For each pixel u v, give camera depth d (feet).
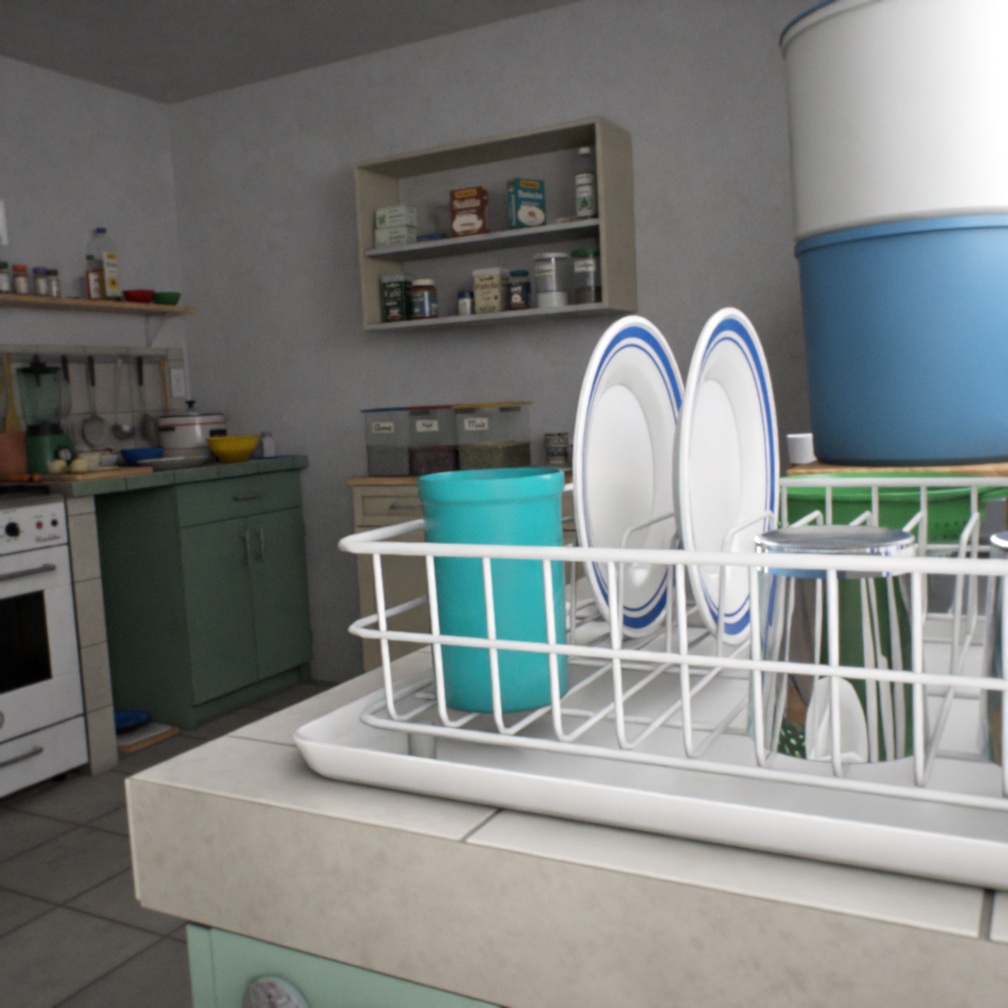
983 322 3.161
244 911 1.620
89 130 12.392
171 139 13.523
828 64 3.255
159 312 12.990
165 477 10.817
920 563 1.207
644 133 10.479
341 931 1.527
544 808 1.447
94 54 11.464
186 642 11.342
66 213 12.111
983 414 3.207
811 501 2.650
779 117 9.830
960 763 1.562
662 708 1.909
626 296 10.433
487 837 1.408
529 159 11.089
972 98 3.059
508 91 11.145
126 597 11.714
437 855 1.427
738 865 1.288
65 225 12.100
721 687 2.024
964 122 3.067
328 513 12.975
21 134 11.572
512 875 1.371
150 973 6.509
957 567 1.186
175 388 13.572
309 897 1.550
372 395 12.450
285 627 12.738
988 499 2.602
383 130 11.954
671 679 2.097
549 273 10.398
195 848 1.657
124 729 11.097
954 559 1.191
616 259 10.191
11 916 7.346
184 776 1.703
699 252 10.348
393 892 1.471
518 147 10.686
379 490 11.067
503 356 11.540
